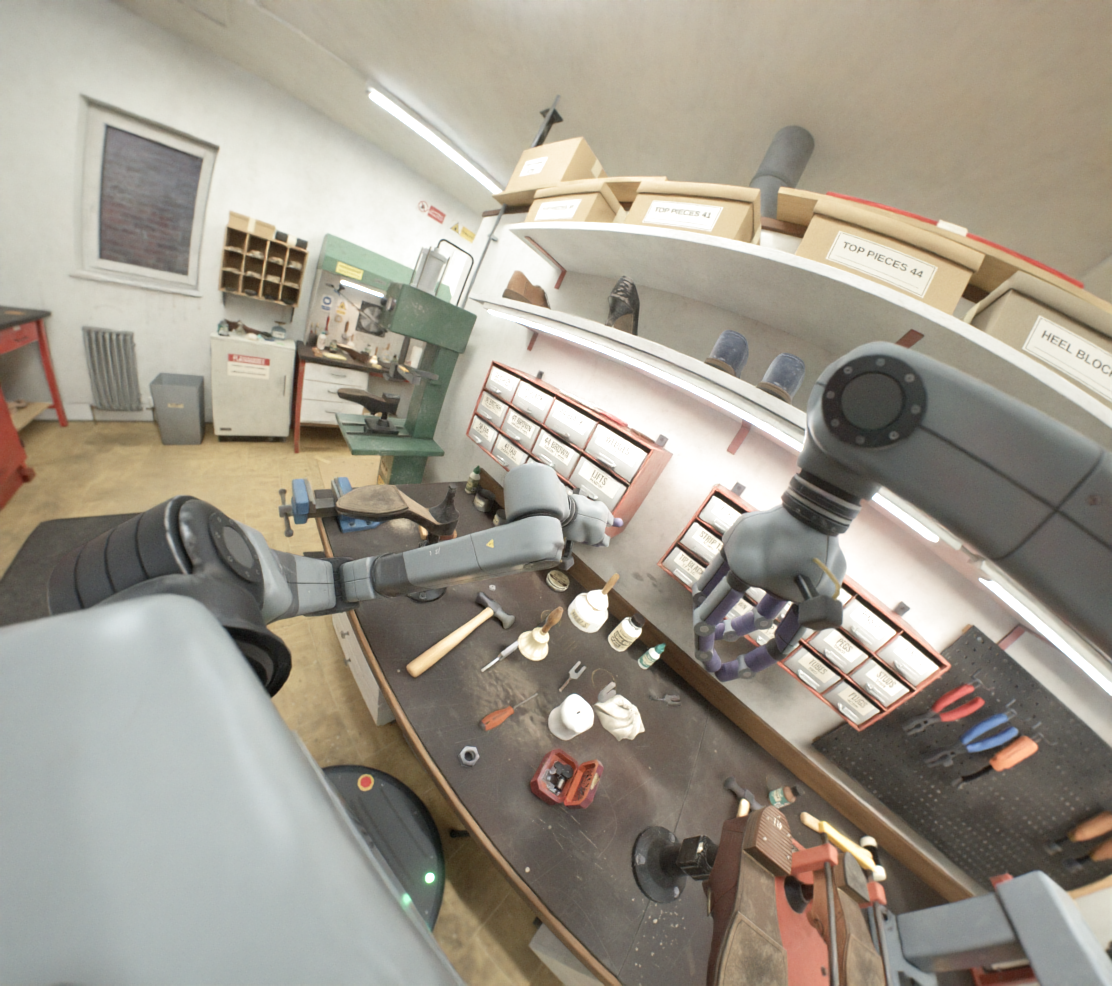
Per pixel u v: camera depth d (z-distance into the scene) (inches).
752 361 23.02
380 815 20.60
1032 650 8.63
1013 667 9.22
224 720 2.03
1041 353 5.42
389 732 35.12
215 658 2.48
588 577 36.13
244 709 2.28
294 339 75.73
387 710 30.81
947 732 11.89
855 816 15.64
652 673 27.96
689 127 27.25
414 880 16.60
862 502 18.29
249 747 2.00
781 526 7.44
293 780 2.04
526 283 26.63
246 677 2.66
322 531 24.63
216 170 33.76
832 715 19.24
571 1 13.98
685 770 18.75
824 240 11.61
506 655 22.84
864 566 18.28
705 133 27.05
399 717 15.22
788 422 13.75
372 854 2.57
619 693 24.17
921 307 8.92
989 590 10.36
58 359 26.95
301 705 31.49
